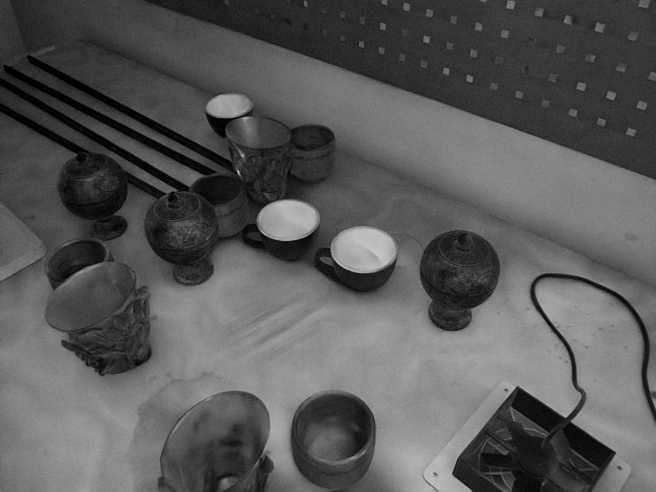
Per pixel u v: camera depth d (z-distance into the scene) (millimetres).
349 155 1040
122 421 649
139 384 685
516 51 726
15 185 979
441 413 656
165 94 1213
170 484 476
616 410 656
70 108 1173
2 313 767
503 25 717
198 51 1184
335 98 1012
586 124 722
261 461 582
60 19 1477
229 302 781
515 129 819
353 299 785
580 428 594
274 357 714
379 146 1011
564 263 834
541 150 812
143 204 938
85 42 1416
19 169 1014
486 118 811
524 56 723
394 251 763
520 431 592
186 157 1006
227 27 1048
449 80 814
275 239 783
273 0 939
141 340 676
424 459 615
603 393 673
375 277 745
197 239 727
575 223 844
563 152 792
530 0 678
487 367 702
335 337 737
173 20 1178
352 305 777
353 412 609
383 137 992
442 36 781
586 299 783
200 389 680
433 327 748
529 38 730
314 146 1011
